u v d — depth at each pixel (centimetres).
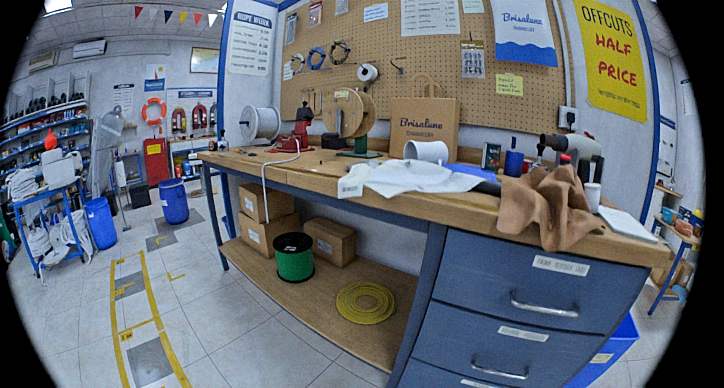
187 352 66.4
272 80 156.1
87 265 86.2
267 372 69.4
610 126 42.5
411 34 87.5
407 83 95.8
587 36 37.5
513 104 69.7
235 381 60.5
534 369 26.8
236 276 134.7
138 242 147.3
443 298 40.5
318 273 115.9
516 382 29.6
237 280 130.7
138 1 133.2
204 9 221.8
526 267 29.1
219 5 245.2
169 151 352.5
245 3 114.4
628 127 35.1
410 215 40.6
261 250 128.3
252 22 125.3
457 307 39.4
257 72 143.3
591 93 45.7
